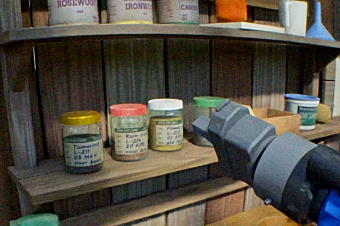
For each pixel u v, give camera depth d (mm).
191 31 690
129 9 645
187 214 1139
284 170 340
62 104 837
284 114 961
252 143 374
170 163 746
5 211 867
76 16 603
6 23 657
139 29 640
